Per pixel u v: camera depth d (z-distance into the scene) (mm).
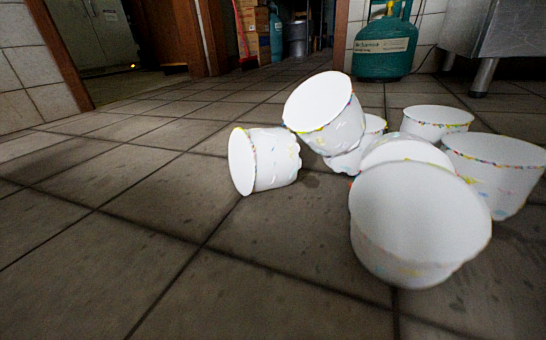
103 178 521
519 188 289
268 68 2080
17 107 904
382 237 206
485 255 280
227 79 1687
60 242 354
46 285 290
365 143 409
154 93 1422
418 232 202
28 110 934
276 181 381
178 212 395
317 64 2071
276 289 262
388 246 200
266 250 311
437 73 1295
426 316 227
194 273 288
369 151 332
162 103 1155
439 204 214
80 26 2372
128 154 629
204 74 1868
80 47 2397
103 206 427
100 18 2529
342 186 425
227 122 805
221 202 411
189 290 269
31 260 328
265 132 378
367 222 219
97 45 2538
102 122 934
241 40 2169
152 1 1892
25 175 566
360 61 1165
